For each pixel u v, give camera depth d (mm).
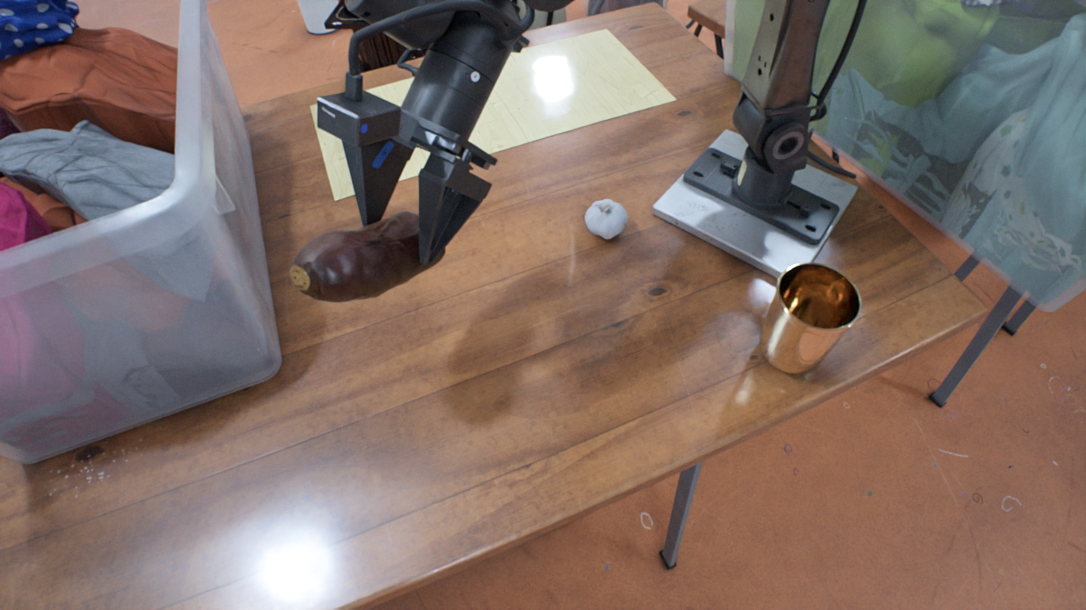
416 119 445
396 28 423
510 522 514
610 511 1254
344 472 545
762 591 1142
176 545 503
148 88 630
